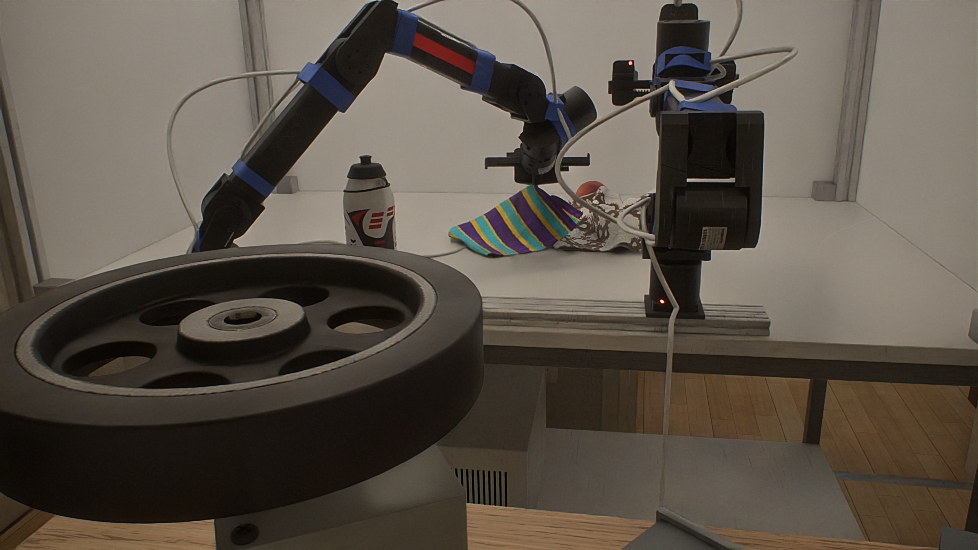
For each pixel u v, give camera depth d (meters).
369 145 1.754
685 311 0.922
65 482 0.122
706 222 0.648
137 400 0.126
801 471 1.661
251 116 1.734
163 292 0.194
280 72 1.031
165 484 0.121
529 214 1.334
